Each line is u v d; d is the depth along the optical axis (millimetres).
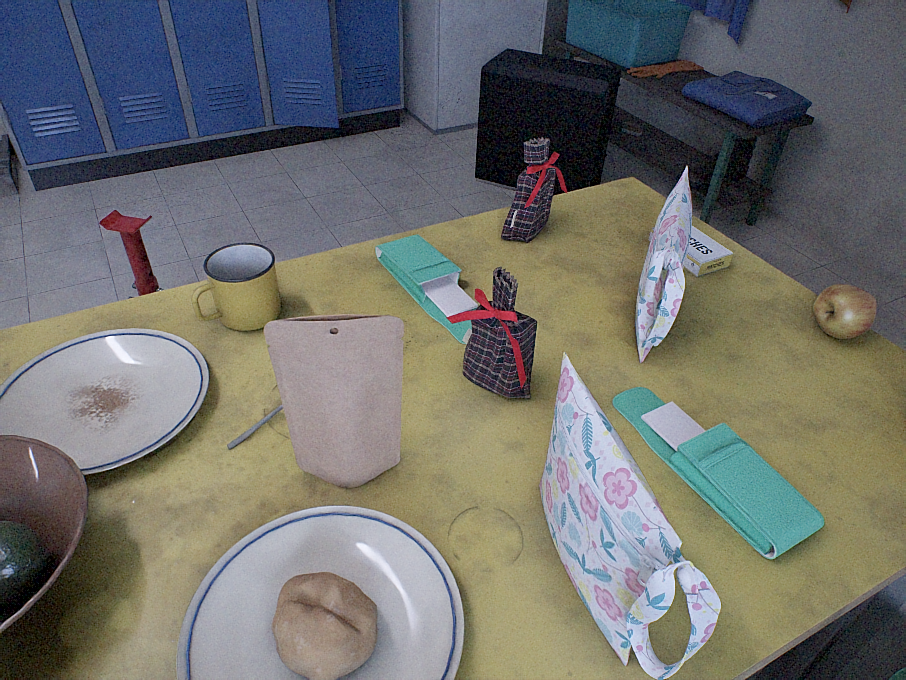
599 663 547
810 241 2512
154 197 2621
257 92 2780
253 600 573
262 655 539
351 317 569
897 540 646
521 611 580
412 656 539
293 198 2648
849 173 2352
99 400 749
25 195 2602
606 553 505
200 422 736
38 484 612
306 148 3004
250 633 553
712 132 2828
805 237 2533
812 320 911
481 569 609
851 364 843
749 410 776
